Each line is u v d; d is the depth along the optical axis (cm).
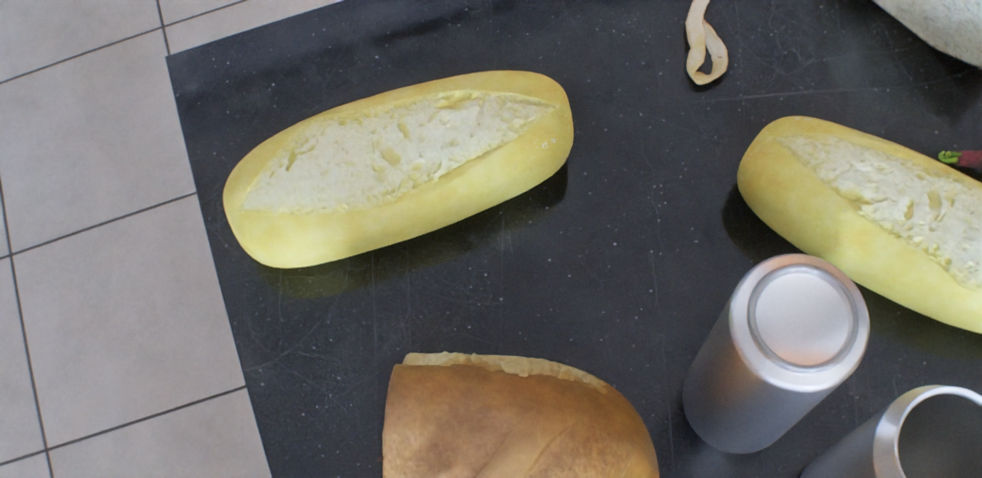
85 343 158.7
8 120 173.3
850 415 62.3
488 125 62.9
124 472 151.3
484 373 54.6
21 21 180.9
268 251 62.0
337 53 71.6
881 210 60.7
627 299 65.1
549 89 64.8
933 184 61.6
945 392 45.9
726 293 65.2
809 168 62.1
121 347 158.4
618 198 67.6
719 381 51.7
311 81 70.8
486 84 64.1
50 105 174.3
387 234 63.1
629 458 54.1
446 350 63.9
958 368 63.3
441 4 73.0
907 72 71.1
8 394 155.5
